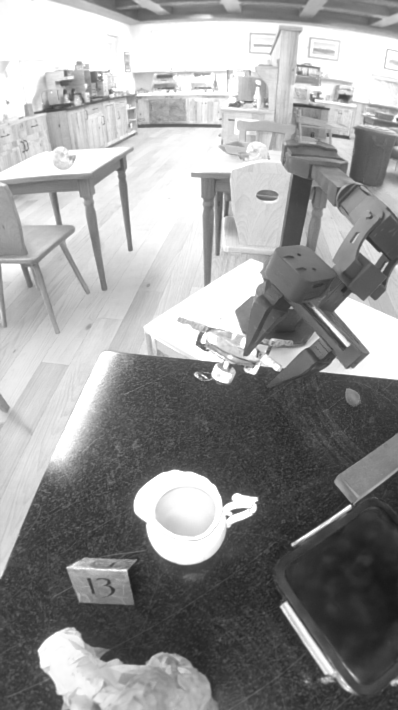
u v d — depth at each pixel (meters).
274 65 2.793
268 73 2.542
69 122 4.128
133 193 3.582
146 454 0.469
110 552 0.370
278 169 1.277
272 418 0.515
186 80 7.284
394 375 0.754
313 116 3.916
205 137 6.413
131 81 7.303
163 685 0.188
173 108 7.332
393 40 5.867
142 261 2.408
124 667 0.241
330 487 0.431
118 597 0.323
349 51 6.264
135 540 0.382
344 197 0.389
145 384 0.563
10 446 1.313
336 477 0.441
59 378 1.593
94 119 4.814
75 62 4.782
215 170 1.542
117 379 0.570
